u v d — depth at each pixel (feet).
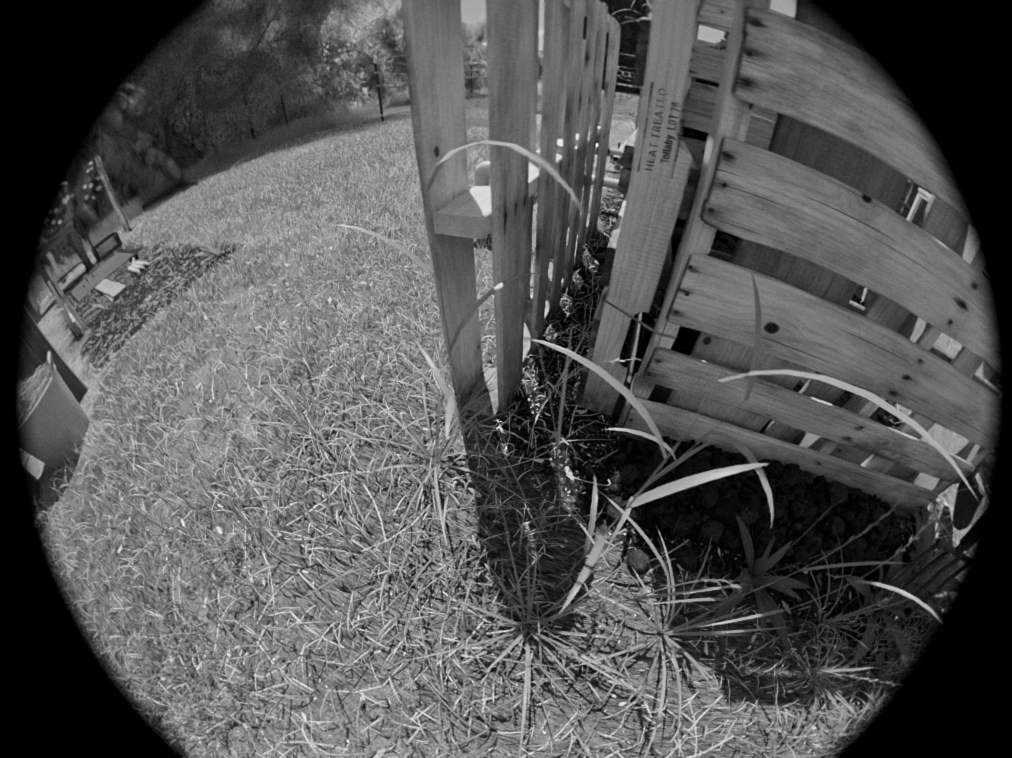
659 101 1.185
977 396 0.950
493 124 1.250
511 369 2.655
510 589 1.940
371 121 19.986
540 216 2.293
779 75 0.738
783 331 1.499
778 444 2.046
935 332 1.016
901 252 0.899
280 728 1.204
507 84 1.172
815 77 0.664
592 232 5.134
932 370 1.103
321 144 14.433
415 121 1.252
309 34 18.854
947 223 0.718
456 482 2.502
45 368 2.124
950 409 1.134
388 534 2.120
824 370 1.515
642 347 2.830
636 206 1.616
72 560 1.480
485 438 2.544
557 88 1.732
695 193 1.466
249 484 2.224
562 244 3.179
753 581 1.870
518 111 1.365
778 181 1.040
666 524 2.129
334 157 11.532
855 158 0.884
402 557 1.959
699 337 1.904
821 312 1.321
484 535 2.227
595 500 1.867
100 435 2.583
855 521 1.799
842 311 1.255
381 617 1.839
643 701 1.466
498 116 1.223
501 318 2.088
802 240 1.152
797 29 0.563
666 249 1.720
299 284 4.453
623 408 2.718
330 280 4.358
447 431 1.590
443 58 1.173
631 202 1.611
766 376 1.858
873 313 1.289
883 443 1.586
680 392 2.224
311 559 2.012
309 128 22.350
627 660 1.578
